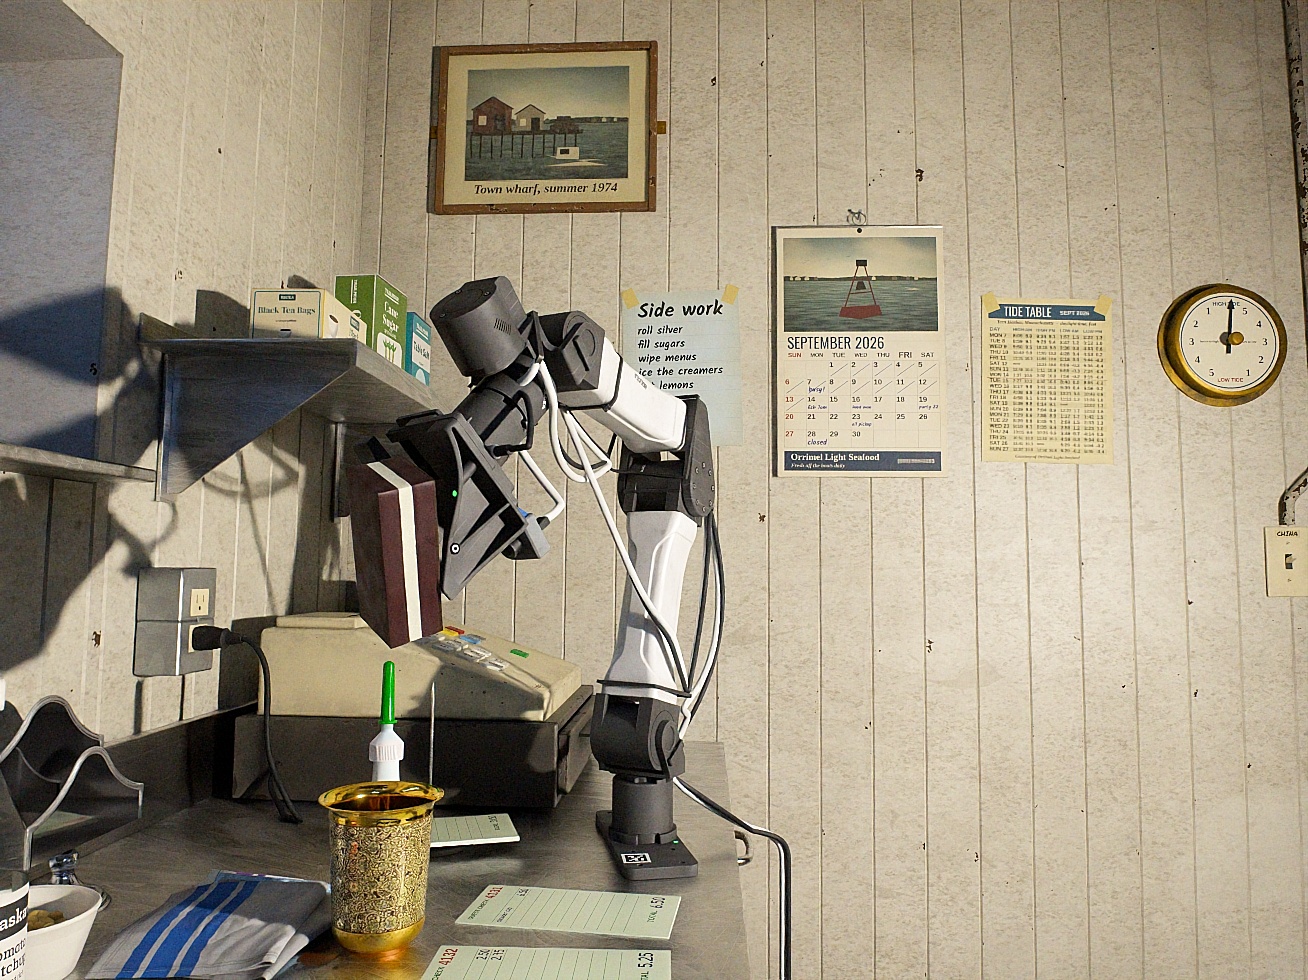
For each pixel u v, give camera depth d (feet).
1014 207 4.955
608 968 2.043
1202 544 4.739
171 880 2.572
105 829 2.424
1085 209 4.932
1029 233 4.938
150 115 3.162
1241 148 4.913
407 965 2.052
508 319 2.264
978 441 4.854
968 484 4.836
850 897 4.682
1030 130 4.989
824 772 4.746
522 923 2.298
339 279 4.026
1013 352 4.880
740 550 4.874
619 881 2.628
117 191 2.987
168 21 3.258
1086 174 4.949
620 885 2.595
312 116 4.494
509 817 3.122
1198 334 4.765
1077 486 4.810
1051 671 4.726
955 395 4.882
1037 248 4.928
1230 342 4.684
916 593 4.801
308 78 4.442
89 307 2.944
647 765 2.843
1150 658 4.703
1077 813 4.655
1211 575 4.722
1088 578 4.757
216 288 3.617
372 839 2.062
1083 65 5.005
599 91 5.120
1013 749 4.702
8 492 2.520
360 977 1.987
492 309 2.208
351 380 3.710
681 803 3.511
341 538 4.911
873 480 4.867
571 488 4.955
